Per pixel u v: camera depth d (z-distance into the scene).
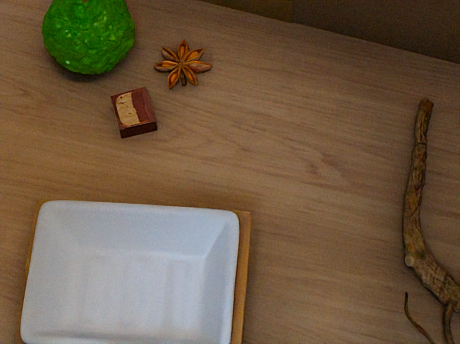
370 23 0.698
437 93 0.694
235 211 0.643
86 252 0.662
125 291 0.647
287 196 0.681
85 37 0.691
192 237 0.641
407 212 0.653
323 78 0.710
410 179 0.662
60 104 0.731
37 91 0.737
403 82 0.700
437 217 0.661
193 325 0.634
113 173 0.705
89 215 0.646
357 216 0.669
